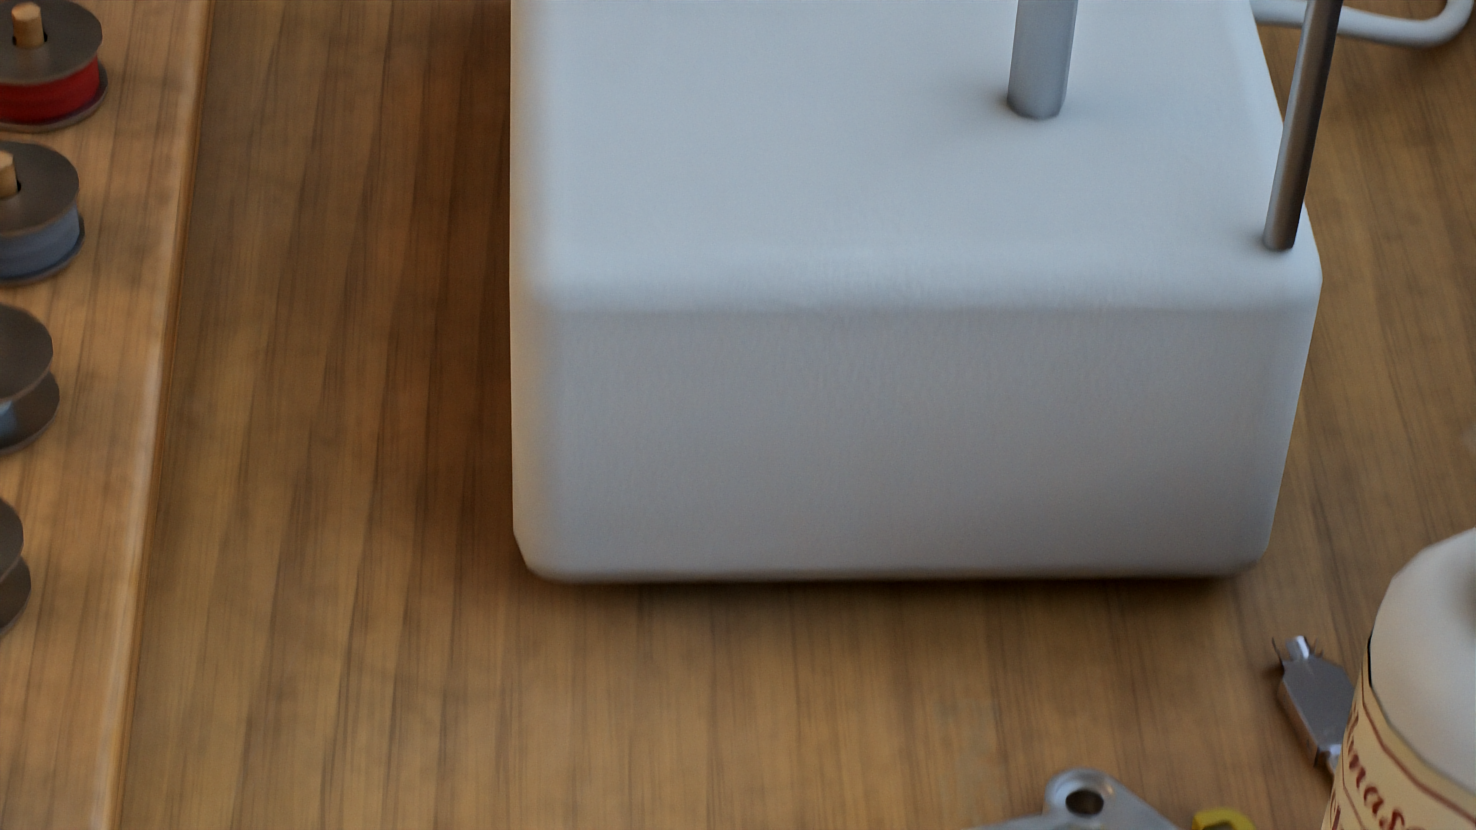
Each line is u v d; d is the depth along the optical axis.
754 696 0.508
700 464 0.496
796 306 0.476
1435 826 0.405
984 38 0.515
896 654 0.516
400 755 0.496
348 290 0.574
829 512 0.505
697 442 0.493
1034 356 0.485
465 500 0.537
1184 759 0.502
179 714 0.501
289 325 0.567
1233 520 0.511
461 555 0.528
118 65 0.596
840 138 0.495
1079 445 0.498
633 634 0.517
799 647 0.516
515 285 0.478
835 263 0.475
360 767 0.494
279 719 0.501
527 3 0.520
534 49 0.510
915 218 0.482
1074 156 0.494
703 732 0.502
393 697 0.505
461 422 0.551
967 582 0.528
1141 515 0.509
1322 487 0.548
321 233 0.585
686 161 0.489
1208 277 0.479
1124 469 0.502
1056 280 0.477
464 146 0.605
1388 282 0.587
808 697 0.508
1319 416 0.561
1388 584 0.532
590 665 0.511
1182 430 0.497
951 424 0.493
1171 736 0.506
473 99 0.616
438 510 0.535
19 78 0.572
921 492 0.503
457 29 0.631
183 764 0.493
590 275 0.473
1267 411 0.496
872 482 0.501
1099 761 0.501
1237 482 0.505
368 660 0.510
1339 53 0.638
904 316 0.478
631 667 0.511
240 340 0.563
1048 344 0.483
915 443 0.496
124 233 0.561
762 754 0.499
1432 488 0.549
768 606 0.522
